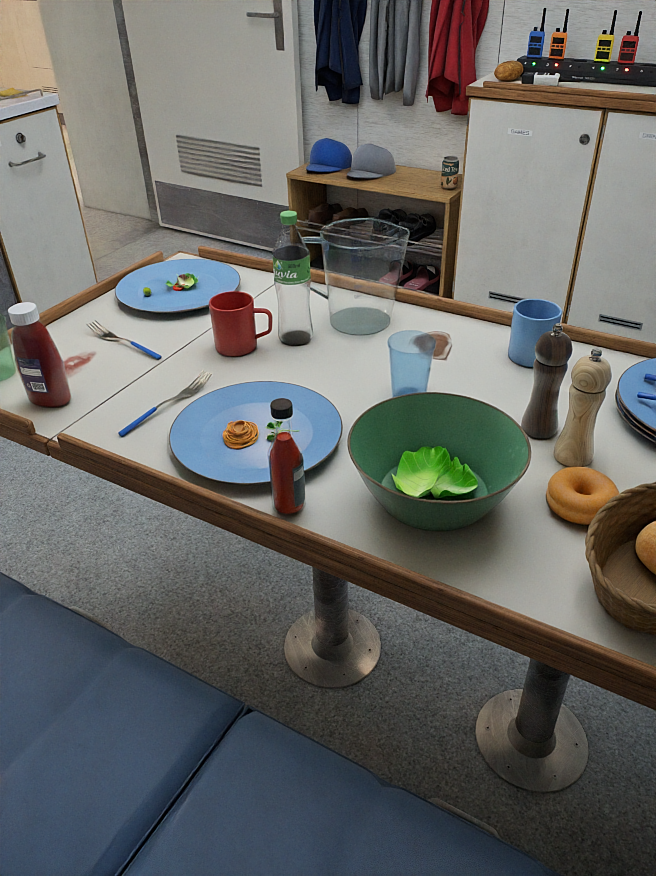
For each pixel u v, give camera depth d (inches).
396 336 54.34
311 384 49.24
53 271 107.32
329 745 59.00
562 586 34.31
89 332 56.20
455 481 39.85
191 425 44.73
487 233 105.78
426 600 33.96
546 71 97.64
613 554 35.67
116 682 43.54
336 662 64.88
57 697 43.10
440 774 56.81
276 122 125.79
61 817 37.06
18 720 41.72
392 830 36.12
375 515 38.60
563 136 93.43
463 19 100.97
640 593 33.60
